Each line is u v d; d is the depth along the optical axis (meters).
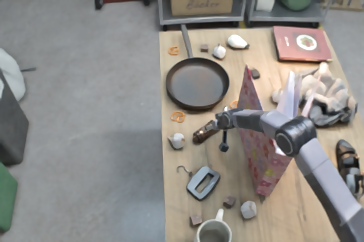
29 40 2.878
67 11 3.073
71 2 3.145
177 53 1.532
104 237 1.988
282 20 2.794
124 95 2.537
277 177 1.043
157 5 3.084
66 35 2.894
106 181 2.181
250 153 1.204
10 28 2.980
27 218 2.037
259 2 2.704
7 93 2.033
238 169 1.242
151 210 2.081
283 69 1.493
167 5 2.832
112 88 2.573
